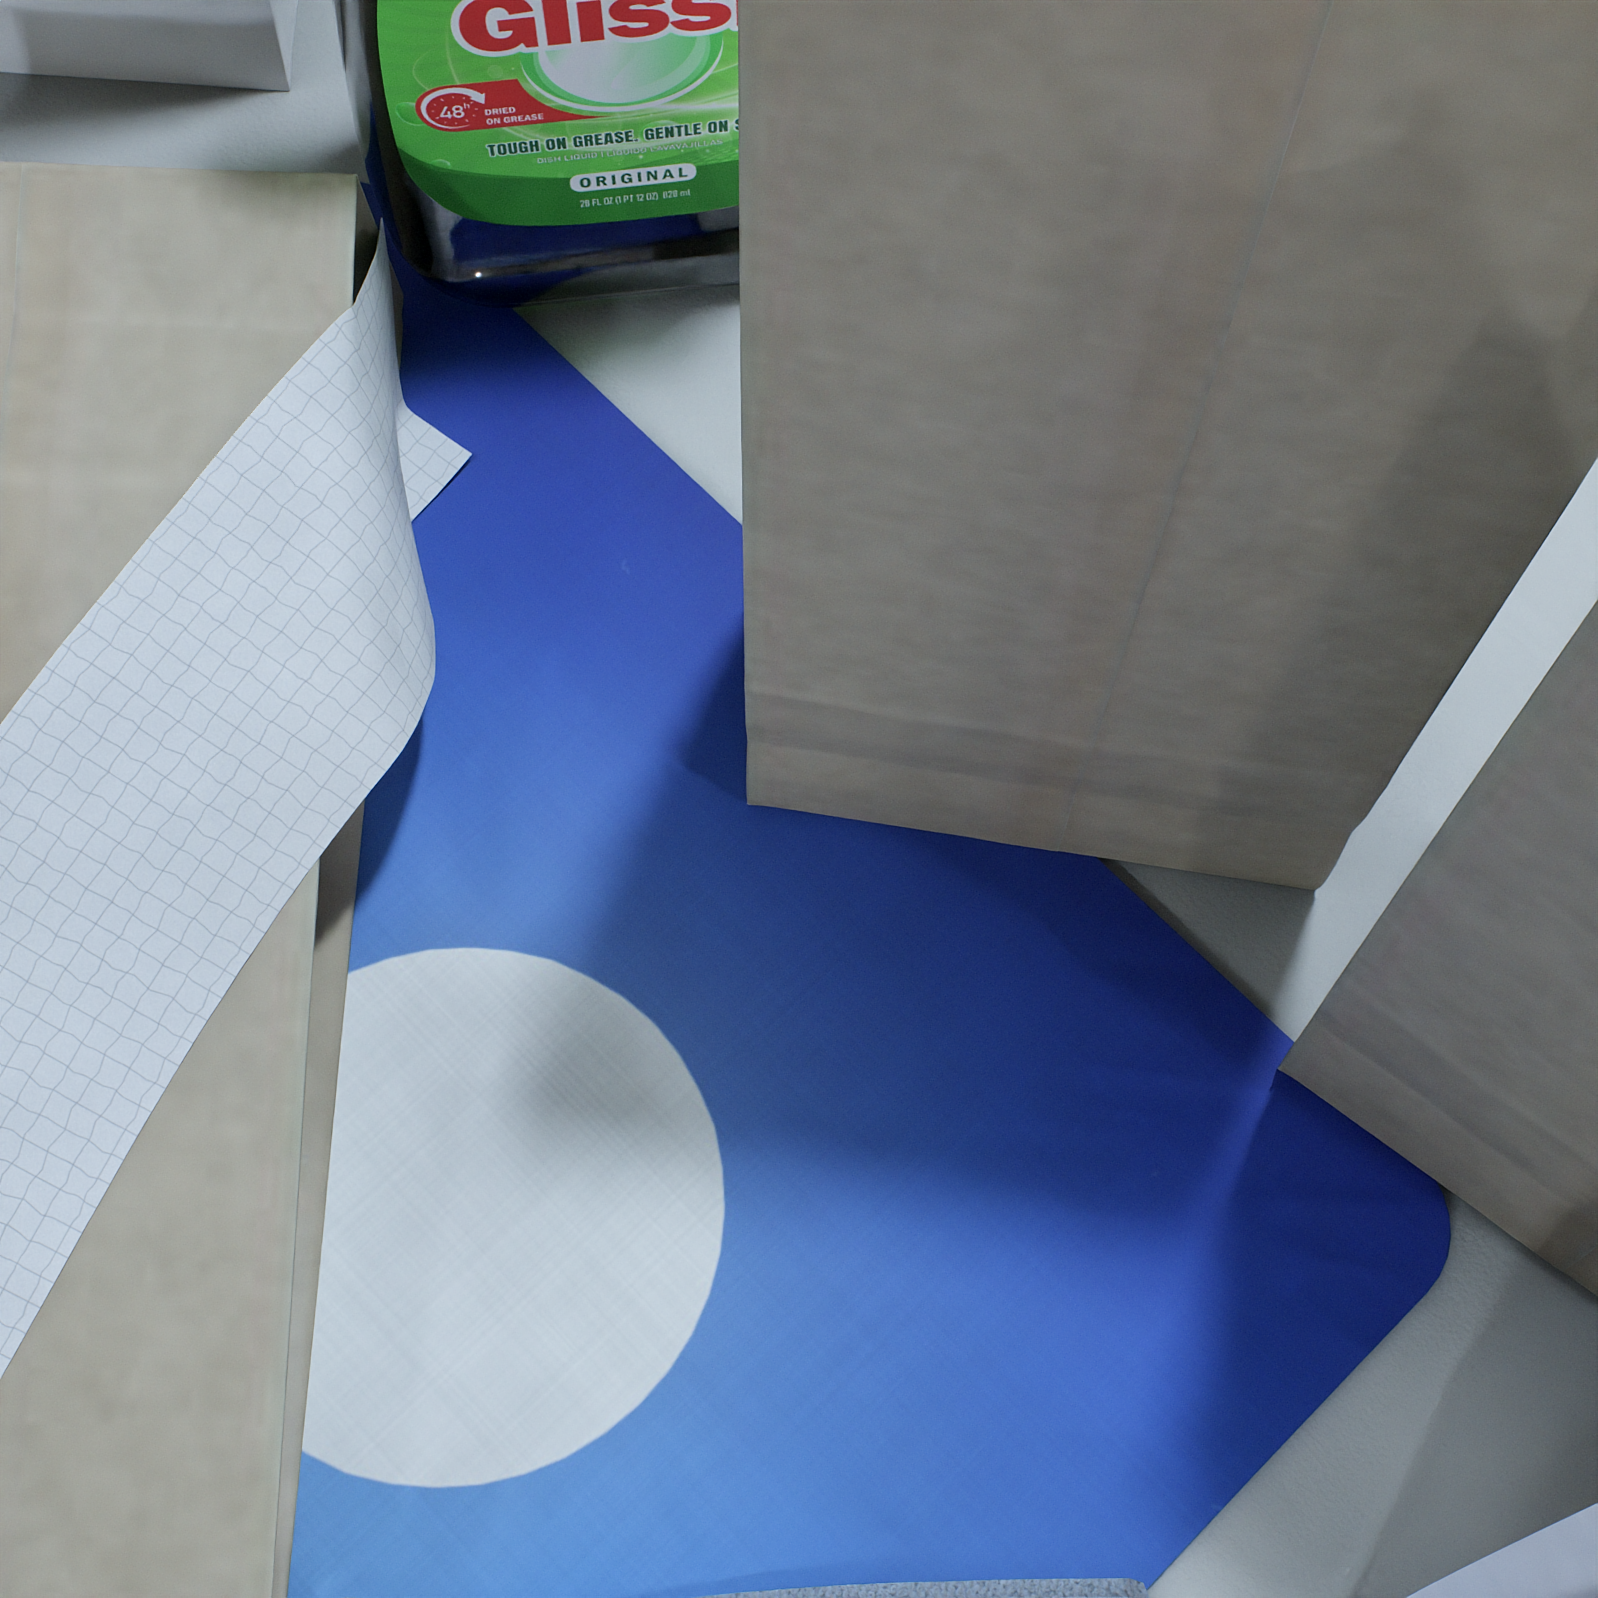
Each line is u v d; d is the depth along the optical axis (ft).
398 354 1.931
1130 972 1.779
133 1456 1.576
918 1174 1.731
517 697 1.849
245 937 1.632
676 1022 1.767
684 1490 1.662
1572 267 1.079
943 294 1.163
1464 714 1.852
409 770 1.829
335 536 1.688
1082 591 1.409
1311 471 1.250
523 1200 1.725
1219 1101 1.748
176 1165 1.606
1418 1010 1.516
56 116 2.020
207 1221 1.600
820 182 1.104
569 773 1.829
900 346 1.208
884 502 1.352
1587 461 1.213
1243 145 1.036
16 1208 1.597
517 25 1.676
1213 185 1.062
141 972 1.625
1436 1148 1.677
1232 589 1.383
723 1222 1.720
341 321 1.719
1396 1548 1.657
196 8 1.950
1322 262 1.098
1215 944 1.793
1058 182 1.076
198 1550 1.566
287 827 1.647
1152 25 0.983
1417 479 1.246
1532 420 1.188
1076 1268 1.710
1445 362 1.153
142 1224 1.599
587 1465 1.667
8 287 1.727
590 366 1.948
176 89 2.029
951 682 1.554
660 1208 1.723
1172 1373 1.687
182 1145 1.608
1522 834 1.264
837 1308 1.701
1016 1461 1.668
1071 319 1.164
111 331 1.721
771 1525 1.654
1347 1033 1.627
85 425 1.702
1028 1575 1.644
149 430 1.702
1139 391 1.207
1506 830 1.271
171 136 2.015
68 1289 1.591
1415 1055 1.574
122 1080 1.612
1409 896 1.403
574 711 1.845
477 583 1.879
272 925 1.636
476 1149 1.737
